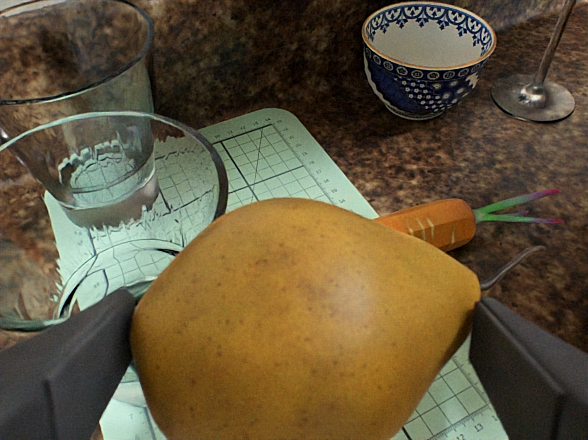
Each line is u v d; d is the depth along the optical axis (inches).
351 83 15.79
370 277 3.93
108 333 4.06
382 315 3.83
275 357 3.57
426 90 12.85
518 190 12.57
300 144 13.75
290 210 4.30
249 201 12.38
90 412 3.74
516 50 16.86
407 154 13.55
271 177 12.92
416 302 4.14
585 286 10.67
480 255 11.27
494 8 17.02
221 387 3.65
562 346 3.60
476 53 14.02
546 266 11.03
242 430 3.66
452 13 14.38
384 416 3.80
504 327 4.03
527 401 3.48
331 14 14.11
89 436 3.74
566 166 13.11
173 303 4.01
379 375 3.71
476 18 13.88
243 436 3.68
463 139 13.91
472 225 10.66
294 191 12.57
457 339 4.54
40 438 3.10
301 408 3.56
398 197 12.50
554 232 11.66
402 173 13.07
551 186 12.64
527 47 16.97
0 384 2.98
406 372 3.88
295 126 14.27
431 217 10.42
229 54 13.46
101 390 3.94
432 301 4.28
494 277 5.50
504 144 13.73
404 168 13.19
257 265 3.86
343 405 3.61
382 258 4.16
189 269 4.12
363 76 16.01
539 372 3.33
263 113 14.70
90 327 3.87
